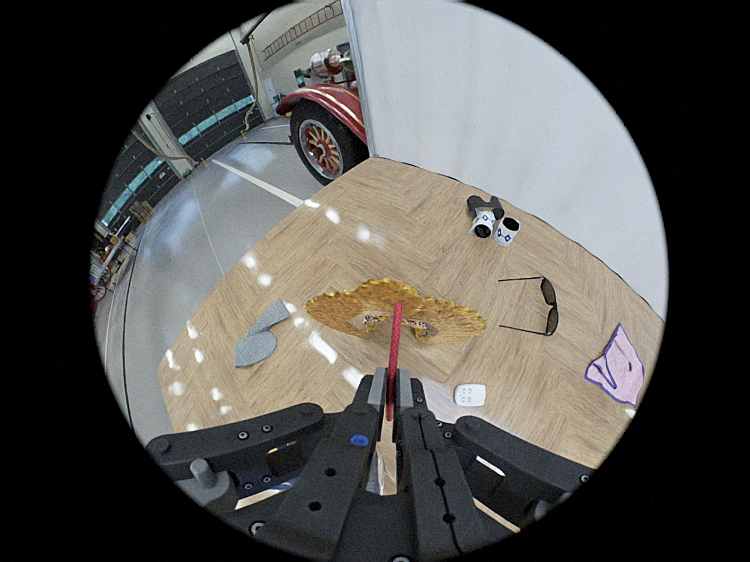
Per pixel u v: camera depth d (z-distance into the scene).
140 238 3.276
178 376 0.352
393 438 0.063
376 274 0.448
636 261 0.258
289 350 0.378
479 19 0.145
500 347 0.326
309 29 2.326
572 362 0.271
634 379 0.181
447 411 0.284
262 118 6.531
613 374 0.213
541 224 0.468
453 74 0.316
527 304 0.359
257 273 0.501
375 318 0.245
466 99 0.360
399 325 0.096
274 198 2.121
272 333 0.398
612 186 0.228
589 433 0.176
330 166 1.767
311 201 0.638
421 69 0.345
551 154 0.315
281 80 4.646
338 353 0.365
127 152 2.382
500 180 0.491
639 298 0.274
